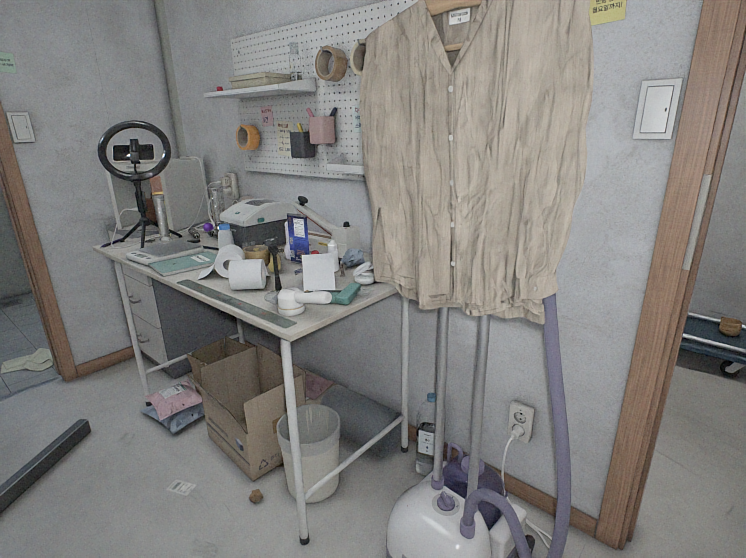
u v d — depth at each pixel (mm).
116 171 1658
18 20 1743
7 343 2547
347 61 1387
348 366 1857
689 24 855
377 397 1786
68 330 2107
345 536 1310
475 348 1400
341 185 1599
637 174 981
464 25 756
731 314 2335
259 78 1480
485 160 778
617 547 1257
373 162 957
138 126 1731
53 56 1851
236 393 1785
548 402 1280
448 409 1547
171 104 2246
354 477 1531
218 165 2106
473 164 801
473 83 751
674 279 978
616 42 941
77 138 1977
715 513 1360
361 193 1545
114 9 1984
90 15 1920
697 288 2405
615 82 962
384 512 1390
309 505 1420
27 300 3194
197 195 2104
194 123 2148
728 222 2240
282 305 1056
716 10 816
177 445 1701
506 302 827
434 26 778
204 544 1292
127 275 2122
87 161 2026
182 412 1807
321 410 1523
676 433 1713
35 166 1881
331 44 1430
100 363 2243
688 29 858
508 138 734
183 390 1840
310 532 1325
